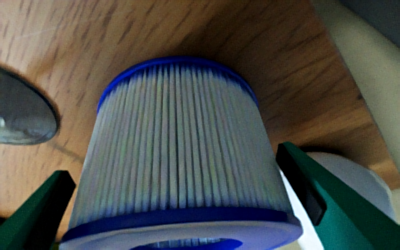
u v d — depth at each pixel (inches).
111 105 3.93
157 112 3.28
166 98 3.47
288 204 3.21
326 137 6.98
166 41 3.93
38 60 3.96
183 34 3.86
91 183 3.00
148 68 4.15
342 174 6.40
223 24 3.77
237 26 3.82
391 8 12.72
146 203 2.40
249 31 3.91
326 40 4.16
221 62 4.39
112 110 3.76
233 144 3.14
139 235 2.58
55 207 2.80
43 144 6.02
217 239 4.70
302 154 3.05
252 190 2.72
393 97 14.74
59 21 3.45
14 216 2.40
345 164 6.75
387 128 14.32
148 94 3.60
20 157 6.44
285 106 5.61
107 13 3.44
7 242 2.07
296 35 4.04
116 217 2.32
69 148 6.27
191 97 3.51
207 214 2.27
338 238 2.21
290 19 3.78
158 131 3.04
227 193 2.54
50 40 3.68
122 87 4.07
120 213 2.40
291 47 4.24
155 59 4.13
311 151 7.24
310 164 2.83
